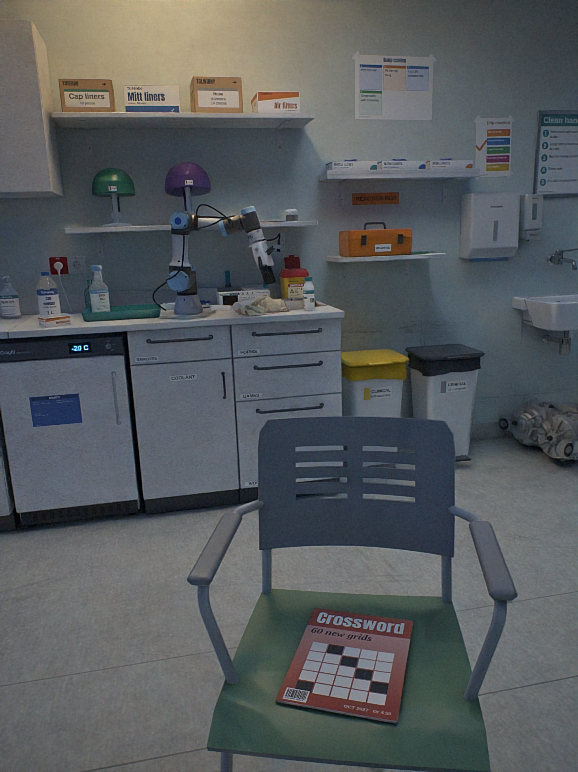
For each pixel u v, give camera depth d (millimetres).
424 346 3442
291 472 1369
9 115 2538
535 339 3671
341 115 3145
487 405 3706
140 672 1823
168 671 1823
